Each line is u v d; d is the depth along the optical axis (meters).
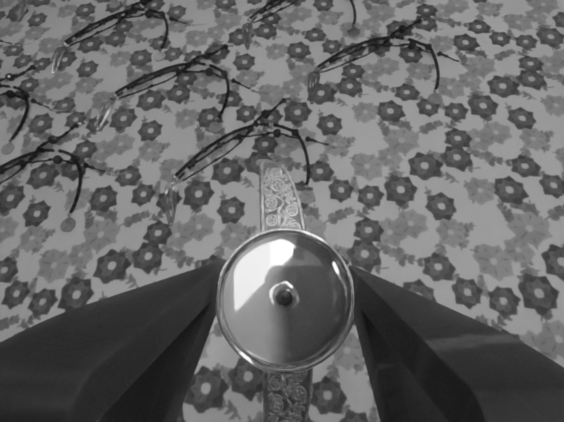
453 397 0.058
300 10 0.455
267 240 0.114
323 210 0.329
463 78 0.388
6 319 0.304
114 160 0.370
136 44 0.447
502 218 0.315
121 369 0.062
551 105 0.364
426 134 0.359
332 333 0.106
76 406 0.051
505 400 0.051
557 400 0.051
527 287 0.288
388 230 0.317
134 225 0.336
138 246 0.326
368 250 0.310
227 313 0.109
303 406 0.112
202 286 0.101
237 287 0.110
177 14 0.467
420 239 0.311
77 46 0.452
